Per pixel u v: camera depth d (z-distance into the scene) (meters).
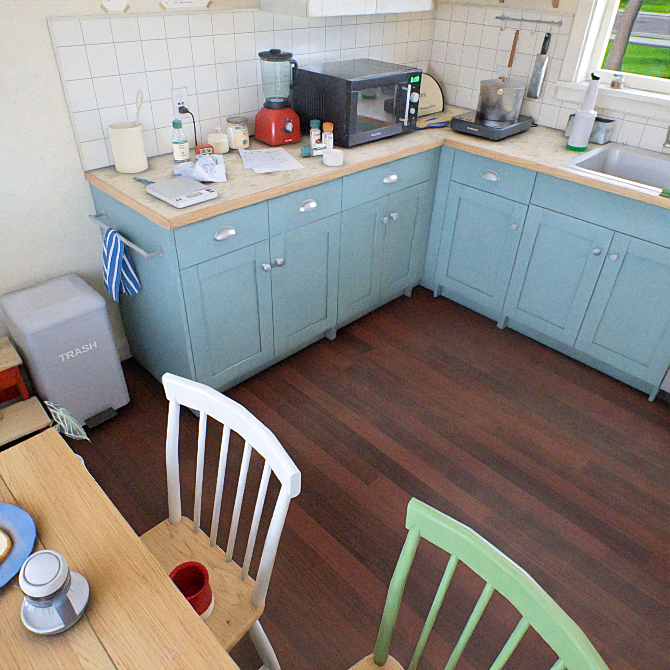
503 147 2.545
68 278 2.123
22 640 0.839
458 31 3.033
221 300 2.109
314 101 2.468
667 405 2.454
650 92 2.556
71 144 2.028
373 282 2.791
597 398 2.478
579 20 2.574
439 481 2.058
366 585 1.711
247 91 2.459
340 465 2.107
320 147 2.328
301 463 2.109
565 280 2.526
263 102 2.545
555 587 1.726
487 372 2.608
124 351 2.590
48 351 1.964
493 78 2.995
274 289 2.284
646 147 2.591
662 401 2.475
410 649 1.558
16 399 2.304
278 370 2.570
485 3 2.870
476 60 3.024
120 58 2.015
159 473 2.047
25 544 0.954
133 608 0.885
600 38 2.650
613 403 2.453
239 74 2.393
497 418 2.350
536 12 2.702
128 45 2.016
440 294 3.190
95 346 2.093
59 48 1.862
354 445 2.195
